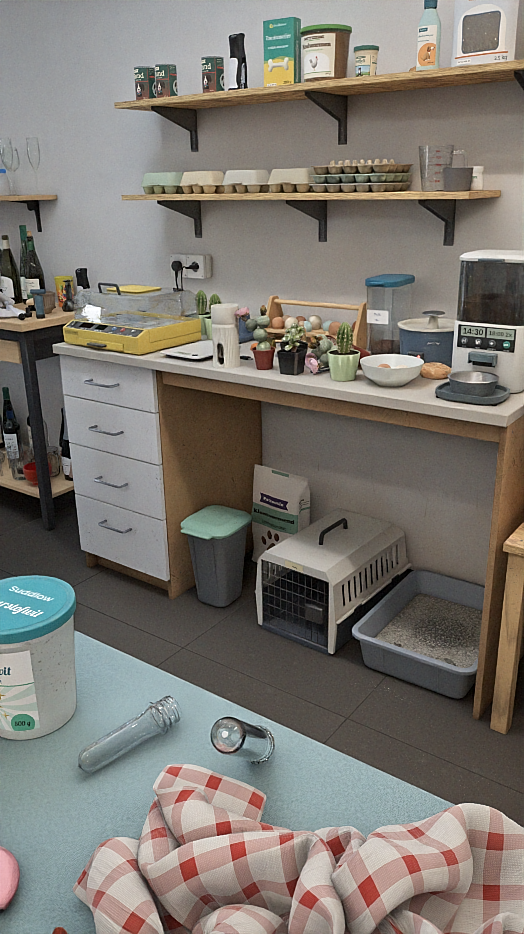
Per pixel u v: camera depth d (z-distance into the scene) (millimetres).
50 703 718
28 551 3111
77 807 643
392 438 2649
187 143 2789
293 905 487
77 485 2824
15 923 543
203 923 507
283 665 2345
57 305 3376
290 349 2193
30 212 3397
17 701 702
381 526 2594
